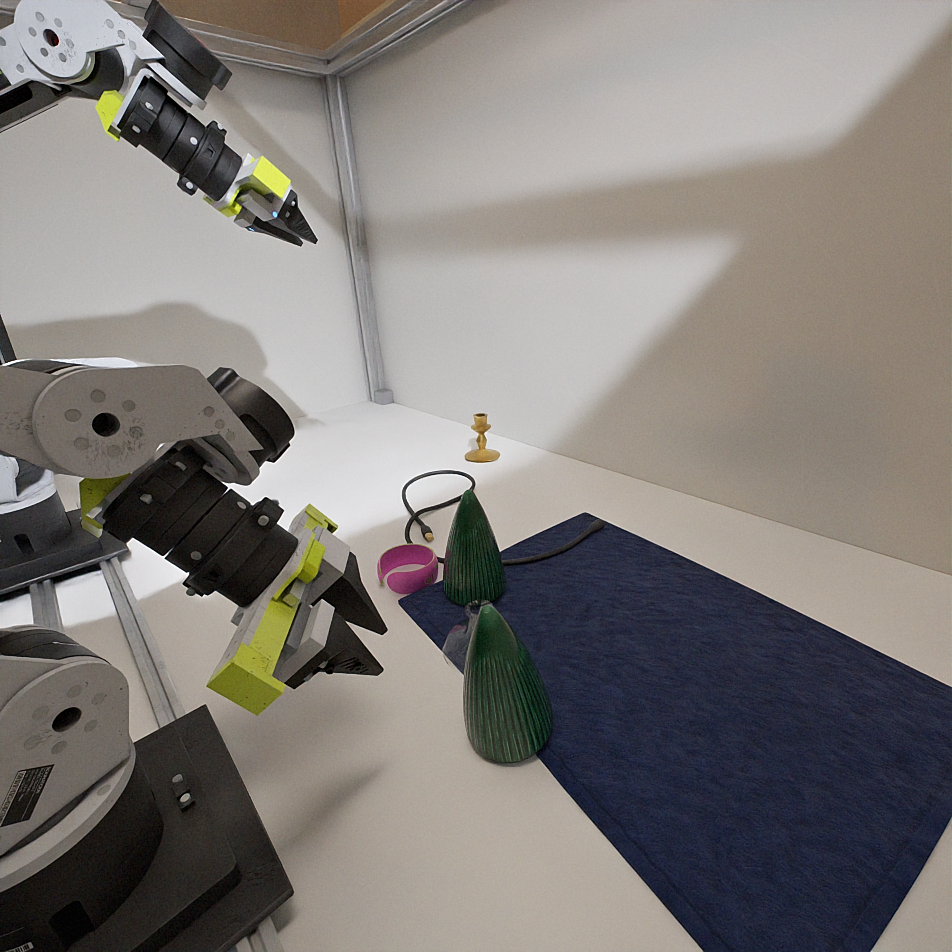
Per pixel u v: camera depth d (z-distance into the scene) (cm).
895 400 58.1
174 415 28.3
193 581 31.3
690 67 63.5
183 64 49.2
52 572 64.6
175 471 29.3
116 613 60.5
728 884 31.9
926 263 53.1
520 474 91.3
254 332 119.8
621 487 84.3
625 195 74.1
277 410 34.5
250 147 109.6
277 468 100.1
